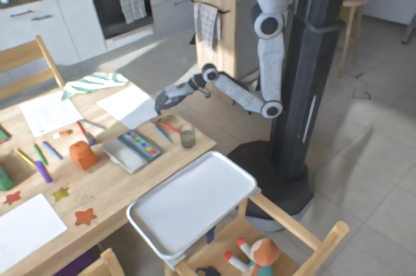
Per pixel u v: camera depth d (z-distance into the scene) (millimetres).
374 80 2853
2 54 1695
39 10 2618
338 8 1093
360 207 1884
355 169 2101
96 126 1384
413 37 3392
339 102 2644
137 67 3245
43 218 1044
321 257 800
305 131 1469
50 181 1152
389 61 3074
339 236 811
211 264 1093
